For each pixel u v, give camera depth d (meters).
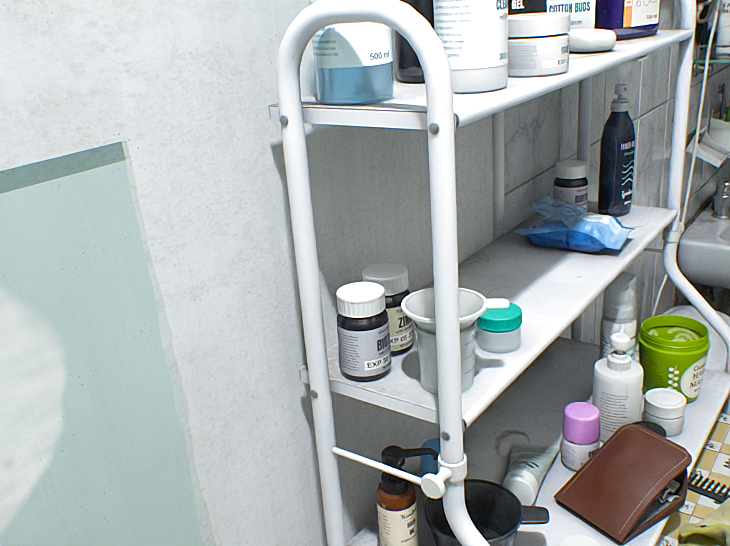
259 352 0.704
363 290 0.688
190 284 0.621
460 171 0.965
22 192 0.489
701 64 1.792
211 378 0.658
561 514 0.876
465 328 0.646
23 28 0.473
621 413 0.972
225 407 0.679
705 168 2.088
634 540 0.828
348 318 0.681
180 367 0.626
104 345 0.560
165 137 0.576
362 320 0.677
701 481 0.988
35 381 0.518
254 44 0.636
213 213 0.629
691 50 1.032
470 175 0.989
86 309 0.542
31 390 0.517
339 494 0.746
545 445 1.005
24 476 0.523
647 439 0.894
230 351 0.672
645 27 0.947
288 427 0.758
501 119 1.012
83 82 0.513
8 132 0.476
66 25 0.496
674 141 1.081
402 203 0.865
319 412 0.706
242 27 0.622
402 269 0.731
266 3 0.640
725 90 2.140
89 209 0.531
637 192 1.589
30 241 0.499
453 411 0.611
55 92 0.497
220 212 0.635
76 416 0.550
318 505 0.824
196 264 0.623
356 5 0.532
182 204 0.600
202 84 0.598
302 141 0.616
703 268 1.902
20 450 0.517
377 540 0.858
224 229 0.642
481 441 1.024
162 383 0.612
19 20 0.470
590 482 0.879
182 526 0.657
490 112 0.574
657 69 1.566
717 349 1.491
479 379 0.687
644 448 0.880
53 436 0.537
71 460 0.552
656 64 1.554
